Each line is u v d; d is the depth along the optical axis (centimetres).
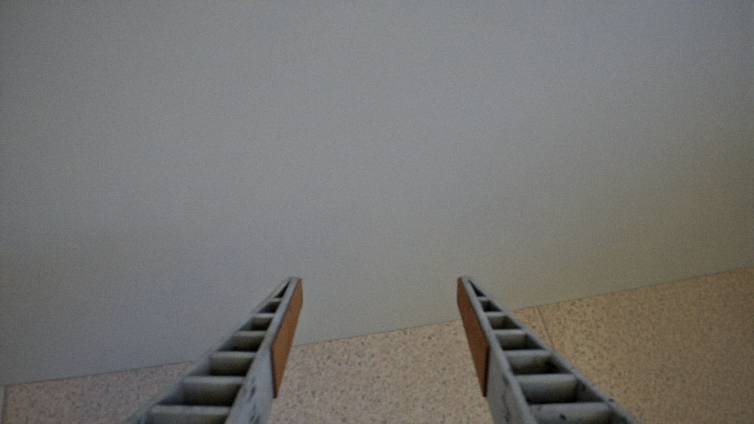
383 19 20.5
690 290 55.3
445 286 43.1
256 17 19.2
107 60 19.2
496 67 23.9
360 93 23.5
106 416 41.5
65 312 33.8
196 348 43.0
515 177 31.9
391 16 20.5
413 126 26.1
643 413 47.0
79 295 32.4
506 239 38.5
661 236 44.6
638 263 48.7
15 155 21.9
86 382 42.8
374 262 37.0
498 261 41.3
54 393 42.0
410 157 28.1
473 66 23.6
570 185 34.1
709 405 48.1
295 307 16.8
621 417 10.1
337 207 30.5
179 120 22.5
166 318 37.4
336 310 42.4
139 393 43.0
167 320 37.7
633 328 51.9
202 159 24.8
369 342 48.0
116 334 37.9
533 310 51.8
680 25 24.0
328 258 35.2
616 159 32.7
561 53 24.0
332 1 19.3
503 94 25.6
